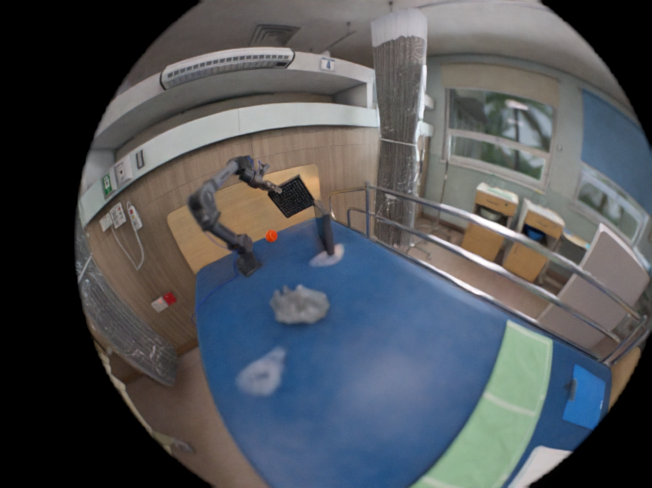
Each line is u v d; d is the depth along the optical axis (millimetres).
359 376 320
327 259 705
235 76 420
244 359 309
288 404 233
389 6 398
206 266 615
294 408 227
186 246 544
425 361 347
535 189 1287
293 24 520
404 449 151
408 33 826
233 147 649
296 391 268
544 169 1142
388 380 310
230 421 135
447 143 1943
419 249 1862
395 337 417
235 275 585
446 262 1778
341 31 810
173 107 294
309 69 655
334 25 681
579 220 918
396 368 337
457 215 519
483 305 483
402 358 361
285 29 565
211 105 578
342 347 389
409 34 843
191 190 550
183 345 604
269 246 775
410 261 704
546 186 1182
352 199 1512
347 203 1489
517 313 448
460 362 328
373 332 432
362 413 236
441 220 2496
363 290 565
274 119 716
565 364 179
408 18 413
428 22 561
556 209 1156
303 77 750
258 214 841
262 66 447
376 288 574
